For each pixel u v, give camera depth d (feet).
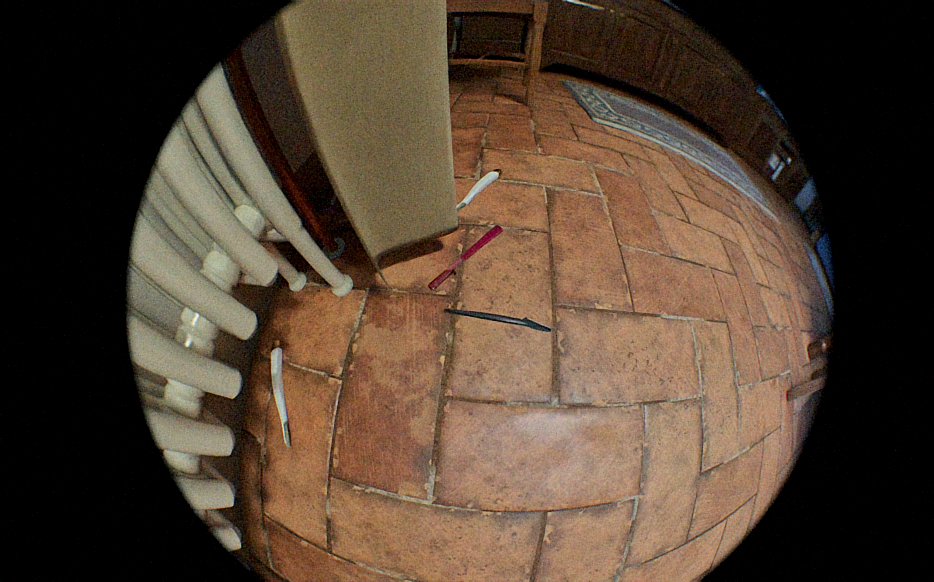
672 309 1.073
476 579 0.519
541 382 0.919
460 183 1.446
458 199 1.371
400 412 0.854
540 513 0.675
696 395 0.858
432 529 0.638
